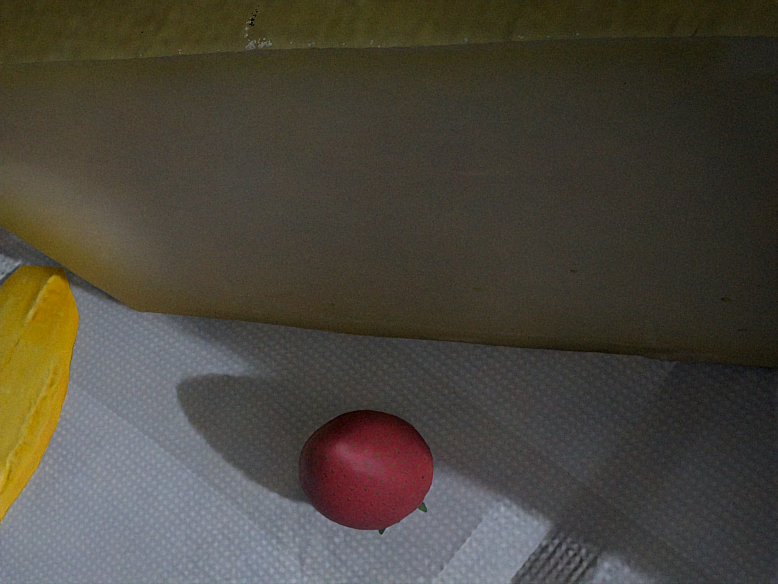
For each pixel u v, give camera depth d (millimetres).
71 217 233
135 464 283
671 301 212
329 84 165
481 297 230
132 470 282
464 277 222
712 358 235
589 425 245
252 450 272
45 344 295
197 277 253
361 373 267
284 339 276
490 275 219
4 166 216
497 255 209
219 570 268
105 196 220
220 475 274
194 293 264
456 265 218
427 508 254
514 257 209
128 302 280
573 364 249
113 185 214
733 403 235
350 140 179
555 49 145
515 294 225
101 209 226
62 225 238
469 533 249
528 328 242
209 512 272
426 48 150
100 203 224
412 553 253
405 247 215
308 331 274
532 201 186
